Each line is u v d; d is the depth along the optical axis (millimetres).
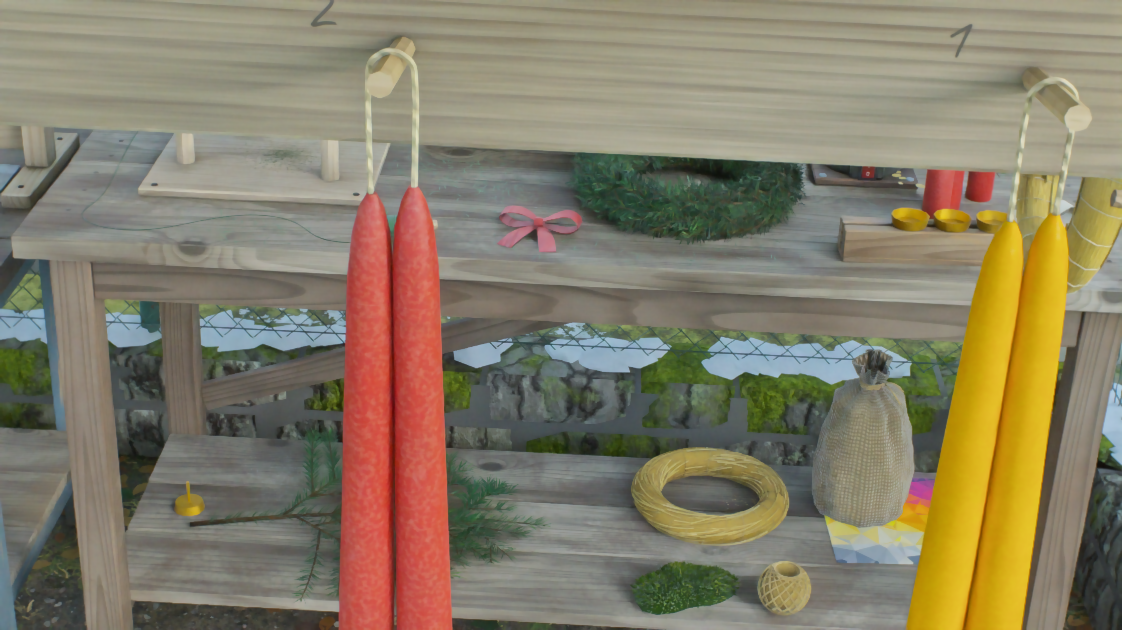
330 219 2405
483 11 596
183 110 617
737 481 3006
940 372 3416
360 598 654
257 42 604
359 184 2486
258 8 599
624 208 2386
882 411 2840
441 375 621
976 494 630
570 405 3300
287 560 2765
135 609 2970
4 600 2664
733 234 2374
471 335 3028
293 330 3368
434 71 606
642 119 611
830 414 2878
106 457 2510
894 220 2327
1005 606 649
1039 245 591
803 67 600
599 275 2311
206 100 615
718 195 2377
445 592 658
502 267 2312
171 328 3008
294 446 3071
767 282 2305
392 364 619
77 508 2550
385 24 600
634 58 601
